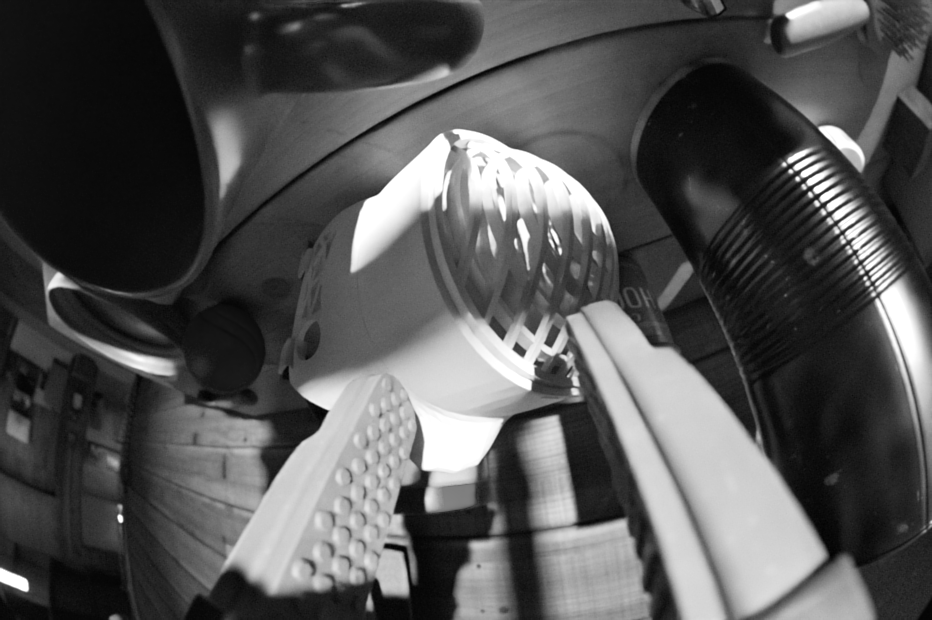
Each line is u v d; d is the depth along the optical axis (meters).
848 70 0.058
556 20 0.087
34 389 2.031
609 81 0.109
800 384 0.055
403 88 0.108
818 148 0.053
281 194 0.141
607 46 0.095
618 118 0.126
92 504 2.691
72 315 0.144
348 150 0.128
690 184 0.101
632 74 0.105
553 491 0.294
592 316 0.051
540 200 0.081
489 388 0.081
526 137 0.134
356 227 0.114
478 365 0.074
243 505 0.451
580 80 0.110
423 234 0.074
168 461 0.666
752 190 0.073
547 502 0.290
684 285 0.277
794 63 0.076
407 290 0.078
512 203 0.078
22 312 0.998
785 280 0.063
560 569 0.245
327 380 0.102
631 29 0.089
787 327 0.062
